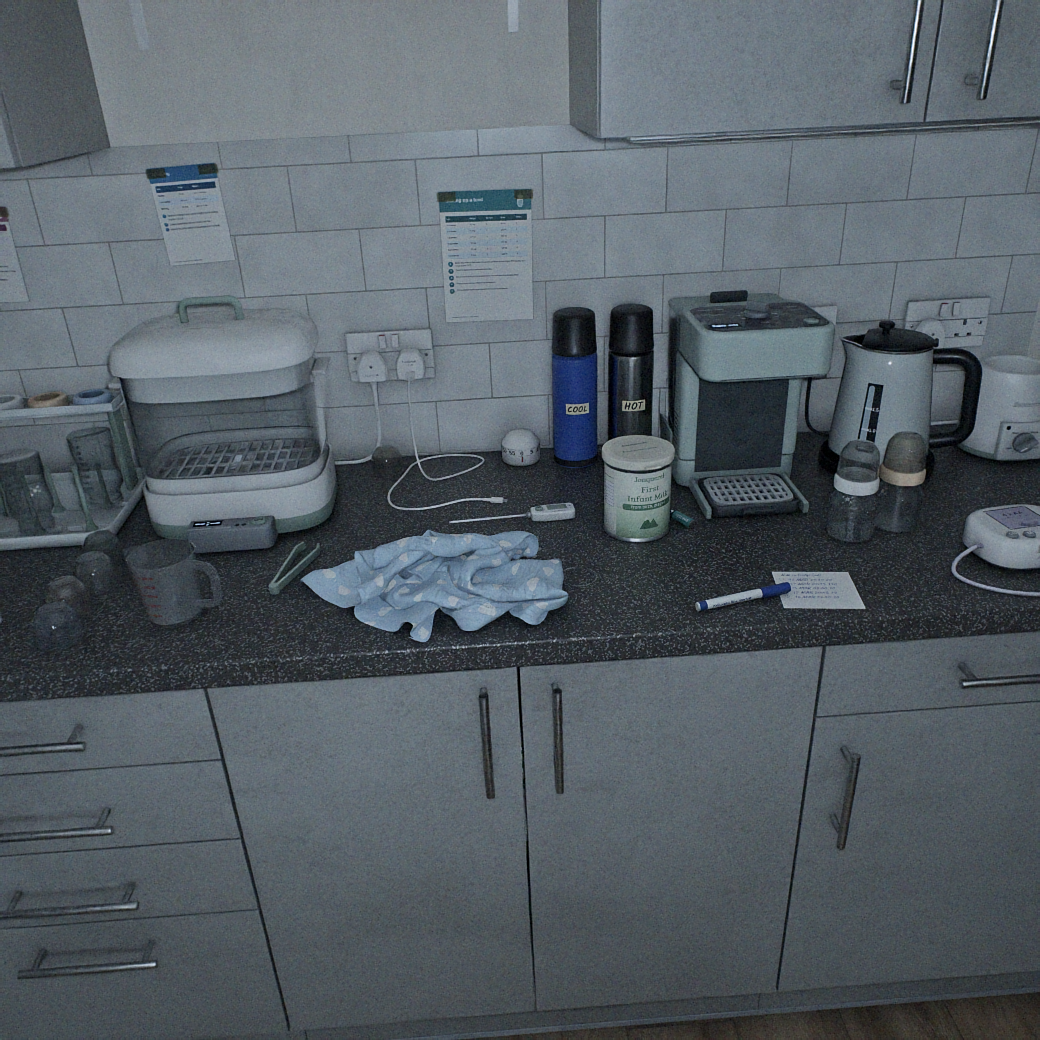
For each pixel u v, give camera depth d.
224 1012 1.419
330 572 1.216
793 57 1.073
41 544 1.353
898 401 1.382
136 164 1.380
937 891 1.385
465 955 1.390
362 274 1.474
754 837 1.310
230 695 1.143
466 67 1.355
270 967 1.378
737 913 1.382
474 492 1.473
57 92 1.204
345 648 1.090
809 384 1.579
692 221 1.466
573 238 1.467
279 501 1.330
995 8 1.024
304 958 1.373
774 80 1.084
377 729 1.181
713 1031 1.576
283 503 1.332
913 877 1.368
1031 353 1.613
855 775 1.207
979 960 1.466
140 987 1.382
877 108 1.104
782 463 1.438
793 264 1.507
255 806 1.229
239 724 1.165
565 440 1.521
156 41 1.316
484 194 1.428
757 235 1.482
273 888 1.302
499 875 1.316
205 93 1.351
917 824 1.317
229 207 1.416
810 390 1.611
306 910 1.326
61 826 1.226
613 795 1.257
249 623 1.149
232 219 1.424
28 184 1.385
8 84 1.074
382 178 1.409
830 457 1.491
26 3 1.132
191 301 1.284
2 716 1.138
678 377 1.396
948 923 1.421
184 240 1.434
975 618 1.108
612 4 1.038
